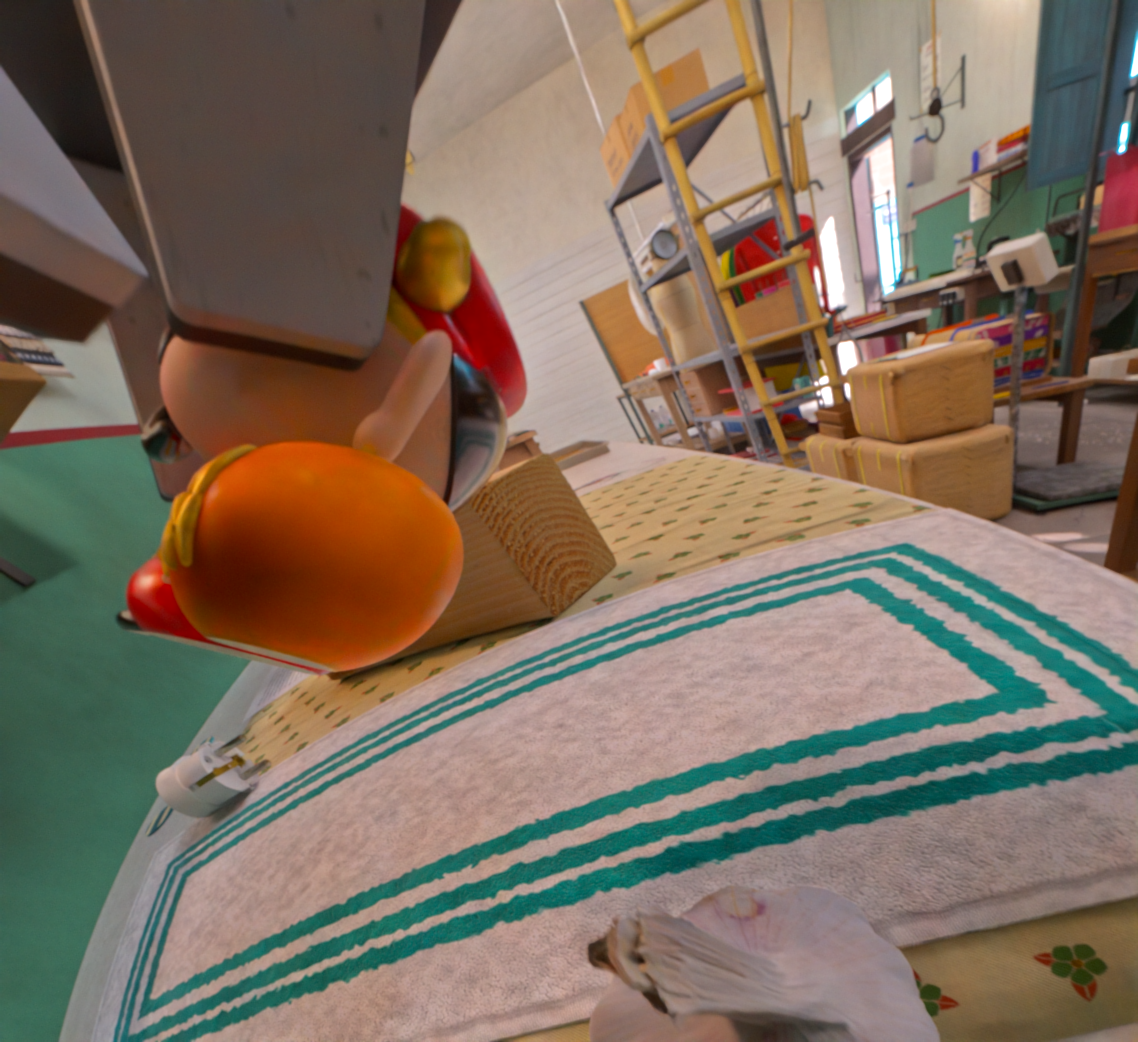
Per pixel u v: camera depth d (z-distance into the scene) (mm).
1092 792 94
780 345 1110
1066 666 103
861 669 131
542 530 182
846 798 121
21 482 253
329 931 189
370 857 195
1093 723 97
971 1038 96
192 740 485
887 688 125
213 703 517
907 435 864
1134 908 87
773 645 150
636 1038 81
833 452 1159
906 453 913
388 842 194
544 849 156
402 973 164
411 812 195
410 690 250
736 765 138
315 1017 176
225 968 218
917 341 787
